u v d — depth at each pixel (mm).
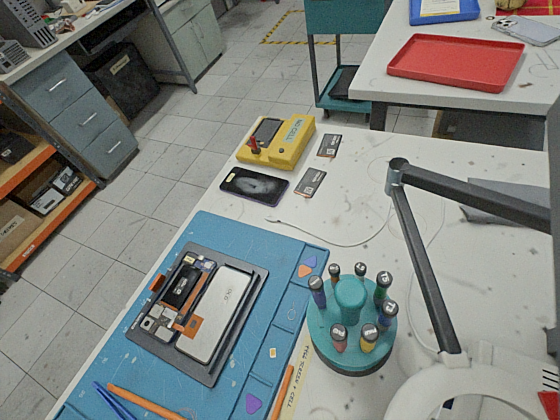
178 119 2260
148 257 1527
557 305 108
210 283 479
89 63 2169
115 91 2210
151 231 1631
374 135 630
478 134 1126
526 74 619
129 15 1862
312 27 1415
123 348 458
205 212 592
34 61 1391
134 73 2313
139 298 505
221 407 384
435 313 219
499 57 666
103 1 1707
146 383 420
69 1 1667
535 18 734
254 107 2150
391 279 276
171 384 413
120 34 1752
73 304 1448
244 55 2679
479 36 736
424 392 190
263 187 593
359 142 627
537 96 576
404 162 285
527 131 1088
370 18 1277
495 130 1121
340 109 1741
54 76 1503
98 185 1896
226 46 2871
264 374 397
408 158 574
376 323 336
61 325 1392
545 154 517
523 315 380
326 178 585
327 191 565
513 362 317
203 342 424
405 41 792
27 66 1372
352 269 463
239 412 376
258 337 427
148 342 448
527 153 525
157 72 2423
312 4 1330
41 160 1577
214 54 2634
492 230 455
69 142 1643
